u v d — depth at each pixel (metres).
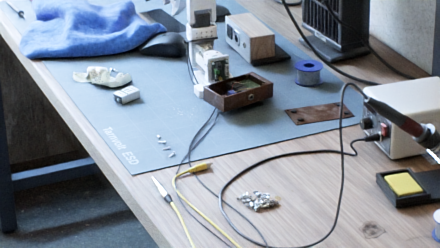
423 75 2.255
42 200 3.601
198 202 1.836
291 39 2.428
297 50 2.369
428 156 1.956
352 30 2.277
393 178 1.845
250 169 1.929
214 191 1.866
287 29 2.479
